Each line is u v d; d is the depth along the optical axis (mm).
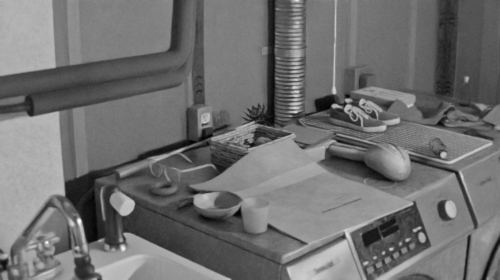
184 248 1820
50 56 1380
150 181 2016
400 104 2542
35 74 1230
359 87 2902
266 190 1942
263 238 1682
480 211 2093
